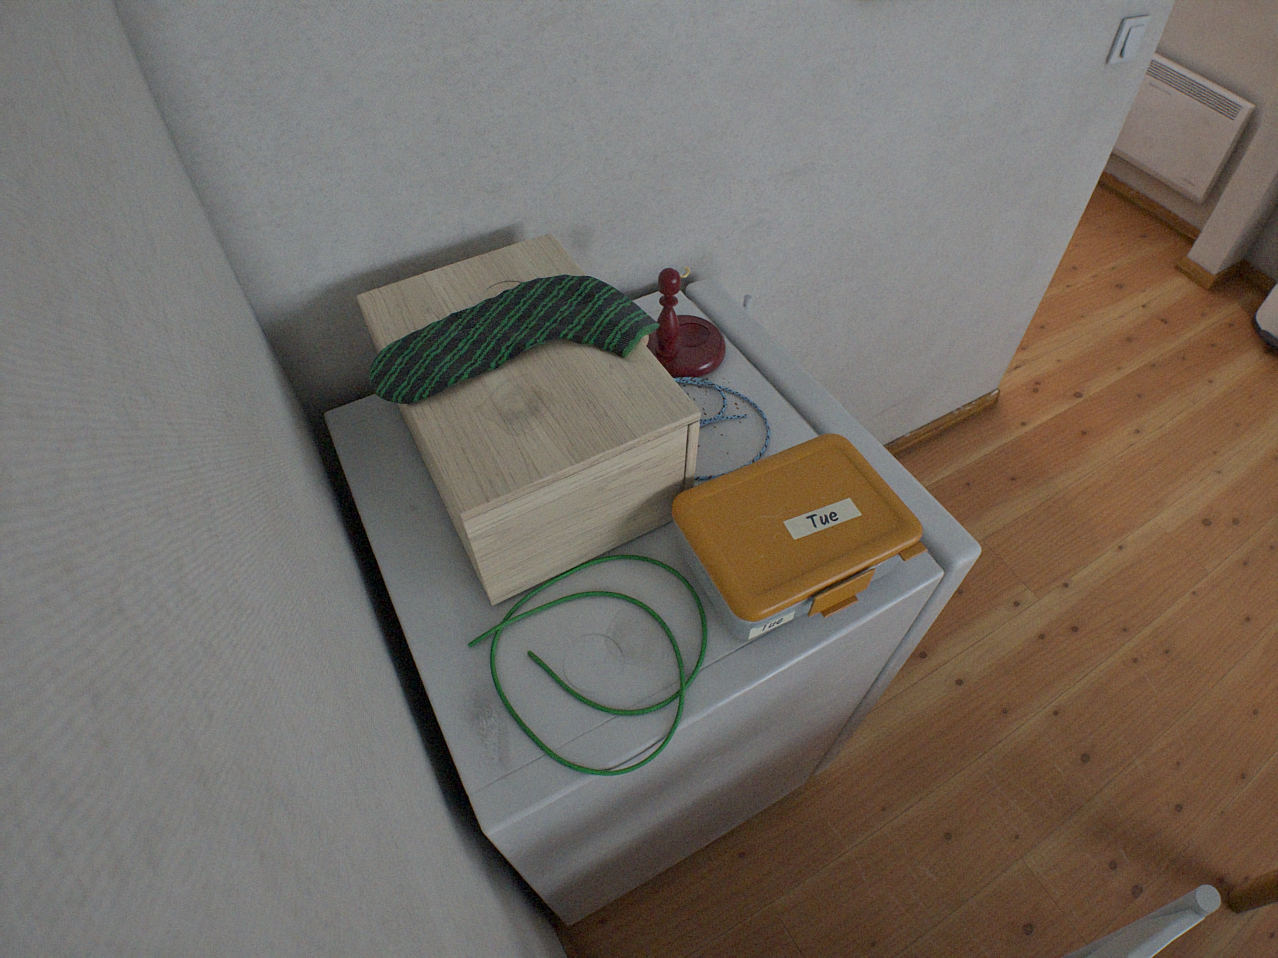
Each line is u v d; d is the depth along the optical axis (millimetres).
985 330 1712
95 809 118
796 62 903
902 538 674
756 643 690
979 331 1700
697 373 908
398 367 687
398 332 731
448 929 372
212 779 176
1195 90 2291
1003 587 1670
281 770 234
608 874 1007
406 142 733
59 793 110
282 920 176
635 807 776
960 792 1380
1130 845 1295
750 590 643
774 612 638
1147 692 1493
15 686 111
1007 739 1444
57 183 236
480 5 672
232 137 642
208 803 167
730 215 1036
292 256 755
